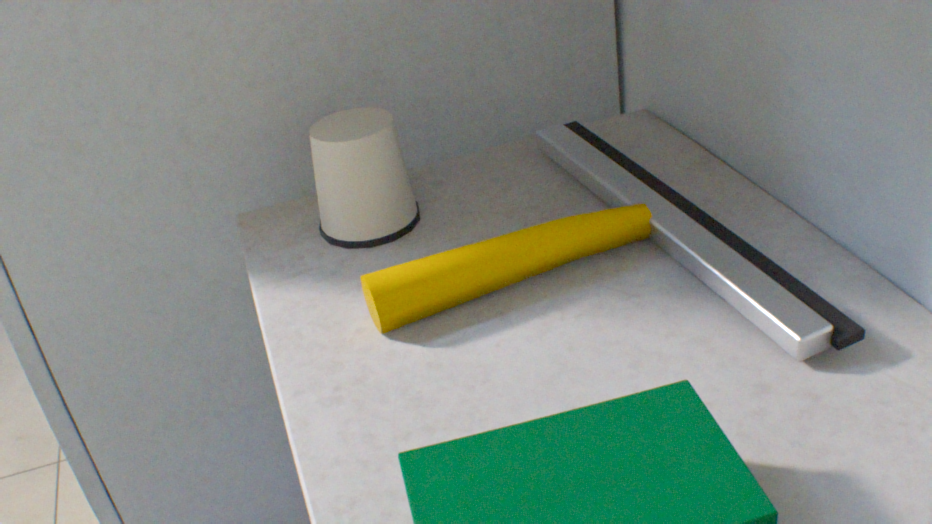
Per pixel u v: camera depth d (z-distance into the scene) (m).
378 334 0.402
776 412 0.327
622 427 0.283
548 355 0.374
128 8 0.475
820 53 0.393
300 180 0.558
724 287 0.380
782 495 0.292
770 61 0.433
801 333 0.340
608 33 0.579
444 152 0.582
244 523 0.673
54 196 0.510
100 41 0.478
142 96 0.501
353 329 0.407
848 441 0.309
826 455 0.305
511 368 0.370
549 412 0.344
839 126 0.395
